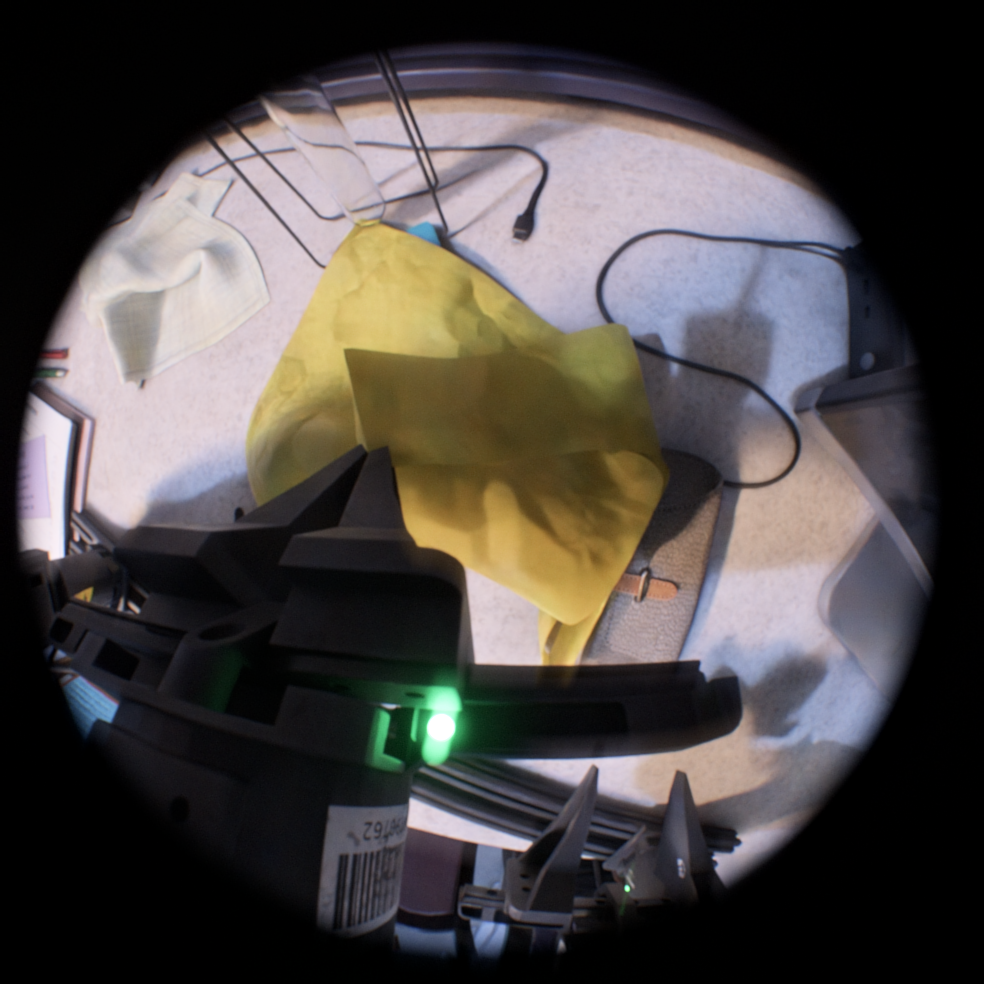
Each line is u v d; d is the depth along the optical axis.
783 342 0.204
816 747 0.227
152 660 0.063
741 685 0.231
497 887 1.261
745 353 0.209
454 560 0.053
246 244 0.241
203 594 0.061
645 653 0.211
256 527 0.066
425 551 0.051
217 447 0.262
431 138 0.216
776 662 0.226
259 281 0.243
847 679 0.218
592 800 0.147
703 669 0.234
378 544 0.052
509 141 0.210
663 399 0.220
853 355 0.188
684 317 0.212
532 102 0.203
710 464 0.205
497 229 0.220
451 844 0.434
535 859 0.154
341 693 0.051
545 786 0.255
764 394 0.206
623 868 0.222
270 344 0.248
